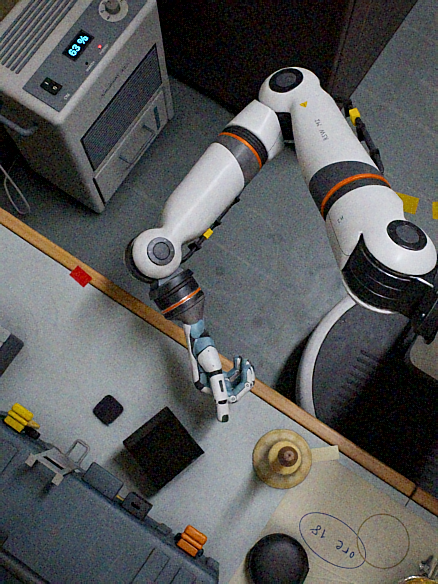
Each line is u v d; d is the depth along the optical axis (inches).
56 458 38.72
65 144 67.47
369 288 36.94
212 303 83.28
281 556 42.36
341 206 38.56
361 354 71.59
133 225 85.35
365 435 69.87
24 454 39.01
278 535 43.10
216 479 44.67
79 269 47.56
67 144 67.54
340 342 71.86
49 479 38.72
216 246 84.72
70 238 85.08
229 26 71.27
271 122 44.21
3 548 36.63
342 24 60.78
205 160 43.41
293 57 69.25
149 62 72.01
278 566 42.24
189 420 45.44
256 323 82.75
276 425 45.33
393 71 89.30
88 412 45.60
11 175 86.81
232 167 43.20
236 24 70.22
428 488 68.83
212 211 42.73
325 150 41.06
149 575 37.52
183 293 41.35
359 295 37.51
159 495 44.49
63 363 46.27
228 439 45.18
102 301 47.11
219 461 44.90
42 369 46.20
